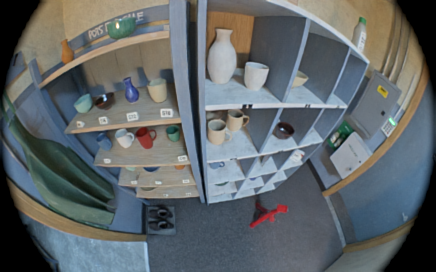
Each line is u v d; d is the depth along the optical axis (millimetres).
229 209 1218
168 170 849
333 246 671
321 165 1375
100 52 190
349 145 859
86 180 400
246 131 670
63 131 292
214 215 1161
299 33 225
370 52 470
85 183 391
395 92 290
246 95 382
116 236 490
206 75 488
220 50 342
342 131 1039
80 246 420
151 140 611
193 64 552
